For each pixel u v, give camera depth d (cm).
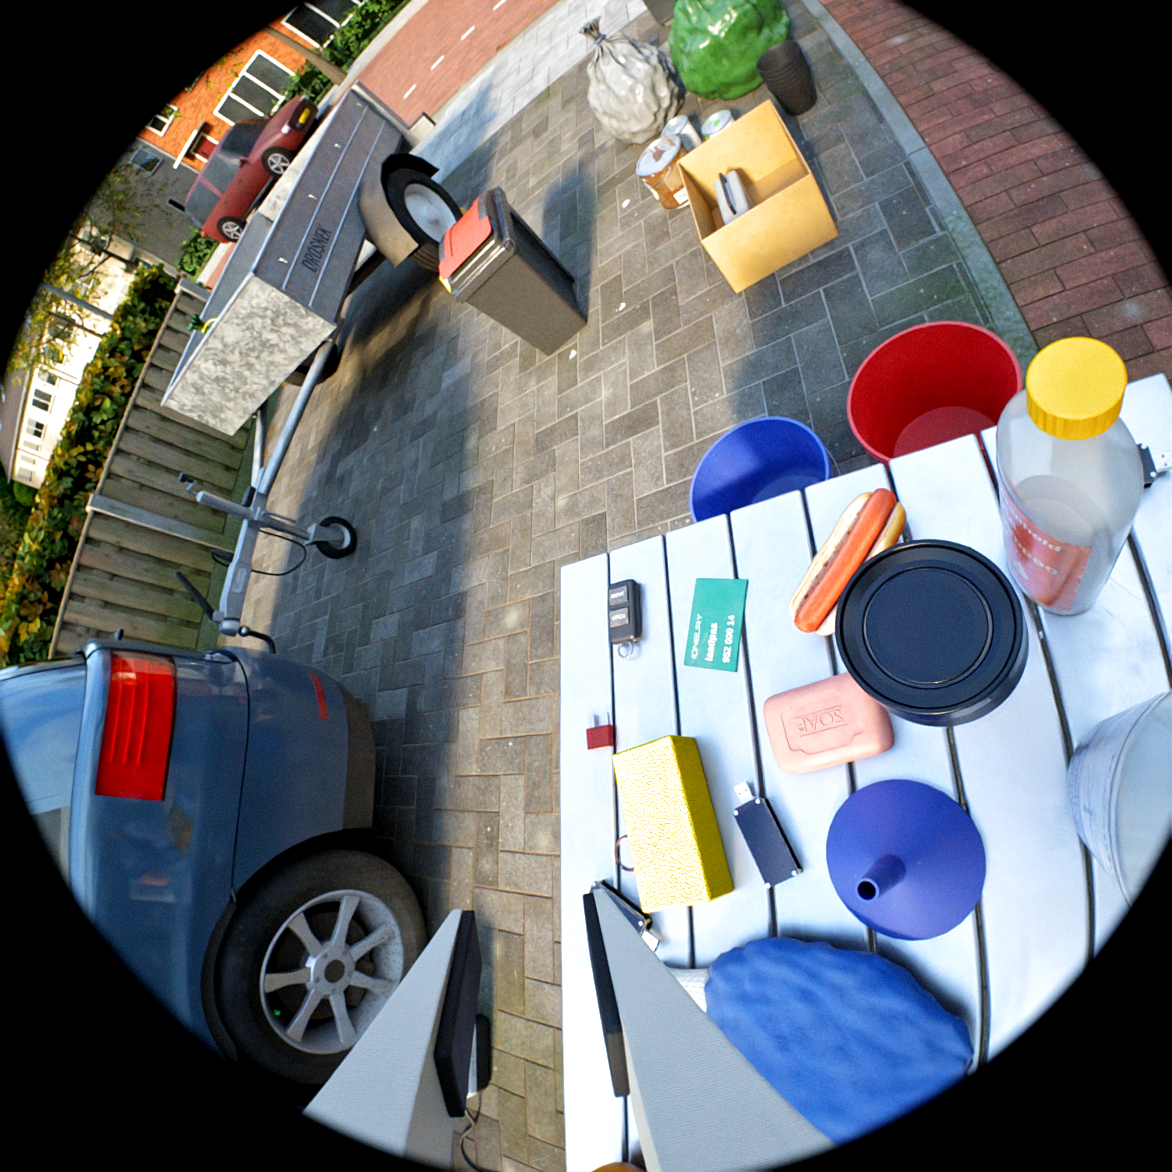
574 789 55.3
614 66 185.7
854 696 39.3
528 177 268.8
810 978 34.3
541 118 285.1
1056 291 102.5
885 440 112.1
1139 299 90.8
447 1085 5.5
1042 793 32.4
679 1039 5.3
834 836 38.3
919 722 23.8
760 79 176.4
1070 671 33.4
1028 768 33.3
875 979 32.3
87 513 314.3
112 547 314.0
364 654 225.6
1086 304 98.0
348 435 306.6
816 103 160.5
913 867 32.0
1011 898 31.5
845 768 40.7
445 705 183.8
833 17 168.6
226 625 206.7
